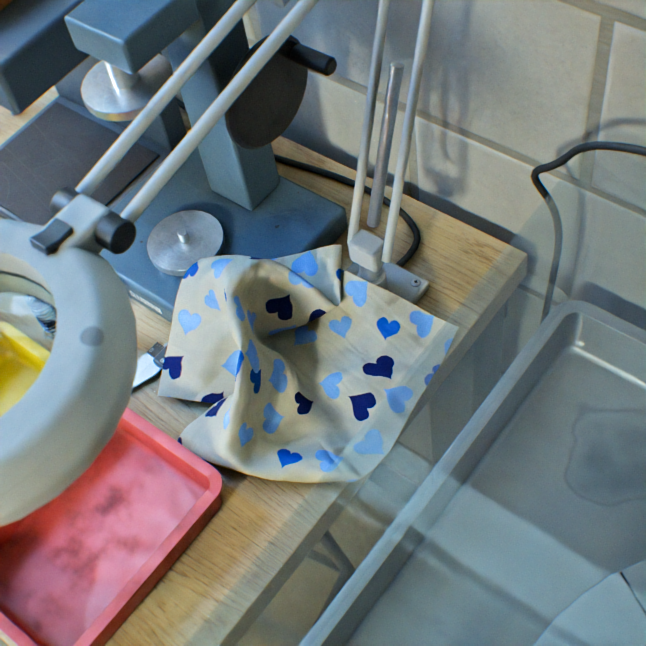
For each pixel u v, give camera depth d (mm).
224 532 856
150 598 830
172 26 777
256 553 841
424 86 935
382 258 903
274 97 875
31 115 1201
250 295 917
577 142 856
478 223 1044
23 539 873
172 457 870
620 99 785
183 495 878
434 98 938
